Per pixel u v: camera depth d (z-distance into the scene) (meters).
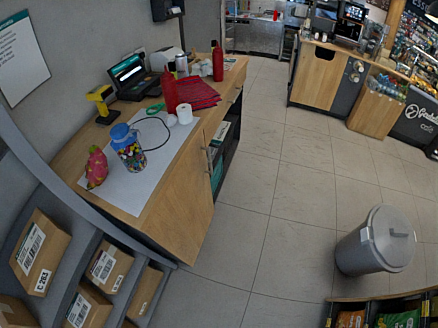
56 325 0.194
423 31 1.800
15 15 0.172
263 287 1.016
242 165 1.693
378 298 0.511
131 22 0.714
